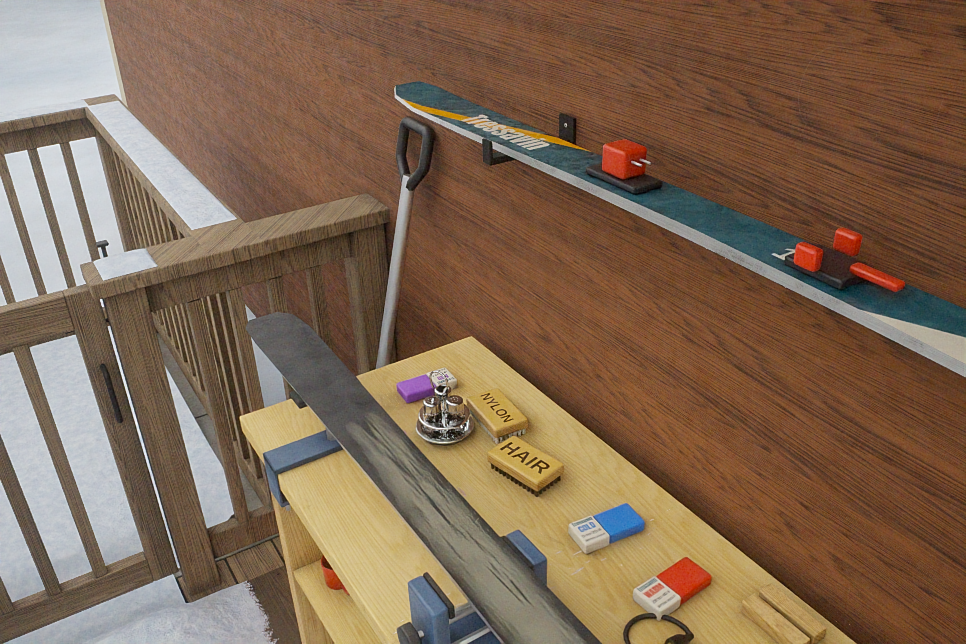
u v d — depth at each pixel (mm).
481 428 1596
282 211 2960
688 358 1345
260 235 2047
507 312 1802
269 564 2474
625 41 1254
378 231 2208
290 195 2831
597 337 1544
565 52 1382
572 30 1350
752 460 1286
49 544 2391
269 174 2965
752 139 1106
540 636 1014
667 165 1257
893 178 949
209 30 3087
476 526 1180
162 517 2275
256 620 2290
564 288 1589
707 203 1139
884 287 896
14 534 2422
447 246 1951
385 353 2074
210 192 2303
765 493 1283
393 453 1324
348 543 1346
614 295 1463
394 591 1258
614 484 1449
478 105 1595
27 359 1908
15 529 2440
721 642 1160
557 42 1391
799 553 1256
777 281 969
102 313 1956
